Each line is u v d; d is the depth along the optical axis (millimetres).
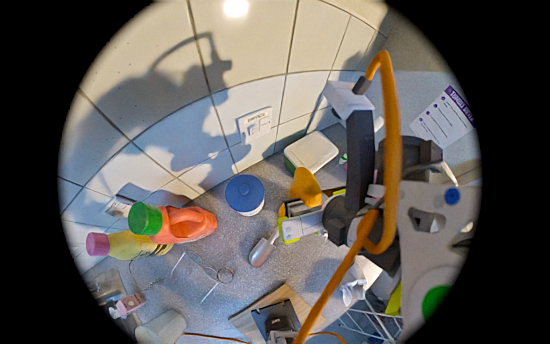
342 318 837
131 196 204
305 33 137
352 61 241
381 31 149
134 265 279
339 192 175
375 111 398
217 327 241
